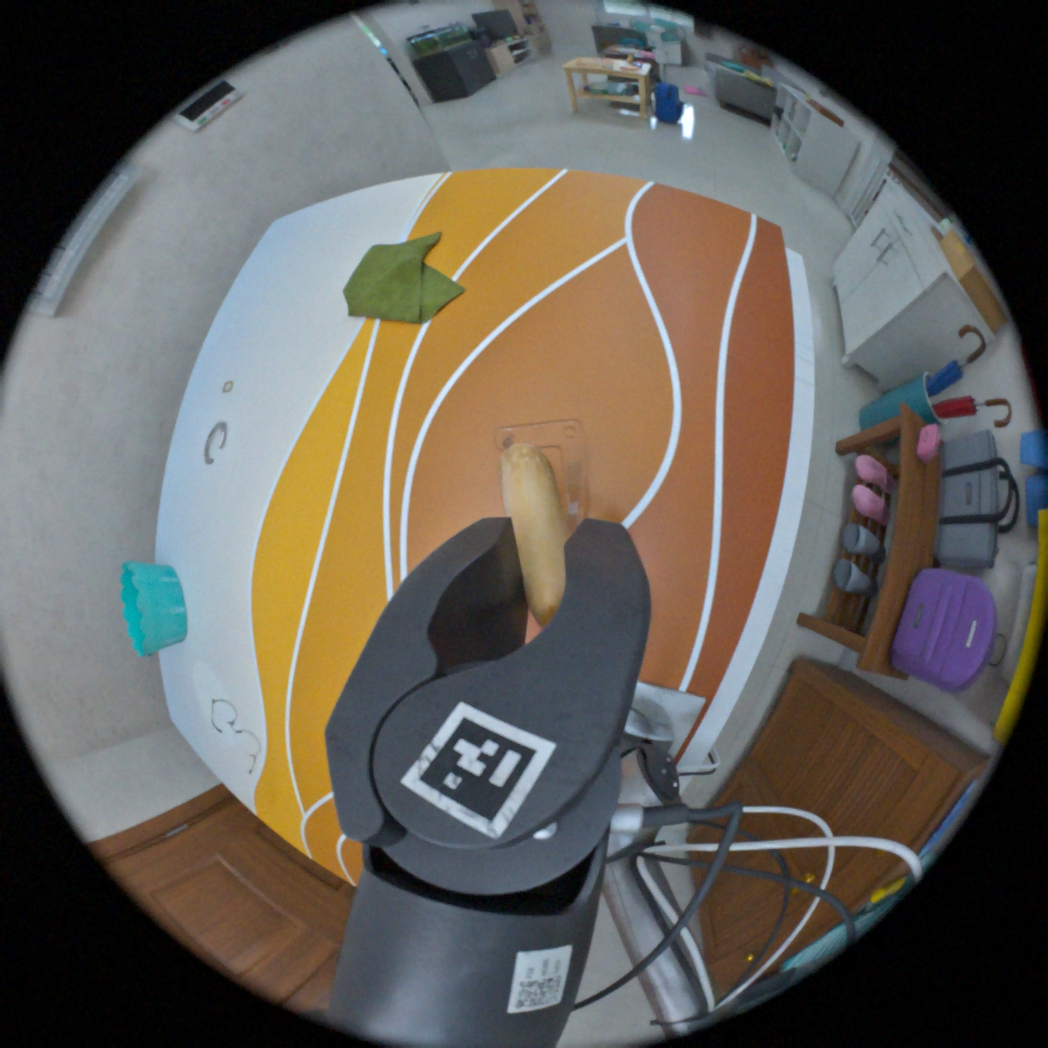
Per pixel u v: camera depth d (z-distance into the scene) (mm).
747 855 554
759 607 294
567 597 95
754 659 292
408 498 366
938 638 330
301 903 362
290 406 411
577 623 87
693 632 305
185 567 474
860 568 918
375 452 377
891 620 535
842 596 851
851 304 734
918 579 462
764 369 291
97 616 410
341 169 649
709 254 300
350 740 66
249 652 425
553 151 1202
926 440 460
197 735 495
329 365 398
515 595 154
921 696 399
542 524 184
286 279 437
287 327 424
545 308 341
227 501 438
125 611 397
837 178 582
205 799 503
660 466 316
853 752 436
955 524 383
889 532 813
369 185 806
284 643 406
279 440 413
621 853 154
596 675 74
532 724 67
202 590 457
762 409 293
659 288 315
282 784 421
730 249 293
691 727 293
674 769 203
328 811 398
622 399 324
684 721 295
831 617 850
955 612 291
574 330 334
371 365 383
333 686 387
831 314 926
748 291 291
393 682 79
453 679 79
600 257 328
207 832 396
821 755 553
